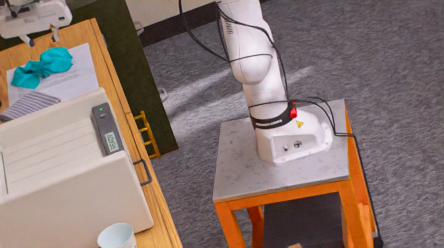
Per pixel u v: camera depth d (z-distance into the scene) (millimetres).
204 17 5136
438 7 4674
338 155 2917
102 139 2651
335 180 2846
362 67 4425
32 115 2780
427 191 3631
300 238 3097
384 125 4029
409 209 3577
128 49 4011
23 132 2787
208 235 3755
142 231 2620
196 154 4214
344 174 2837
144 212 2587
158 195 2737
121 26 3958
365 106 4174
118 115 3137
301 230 3127
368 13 4802
